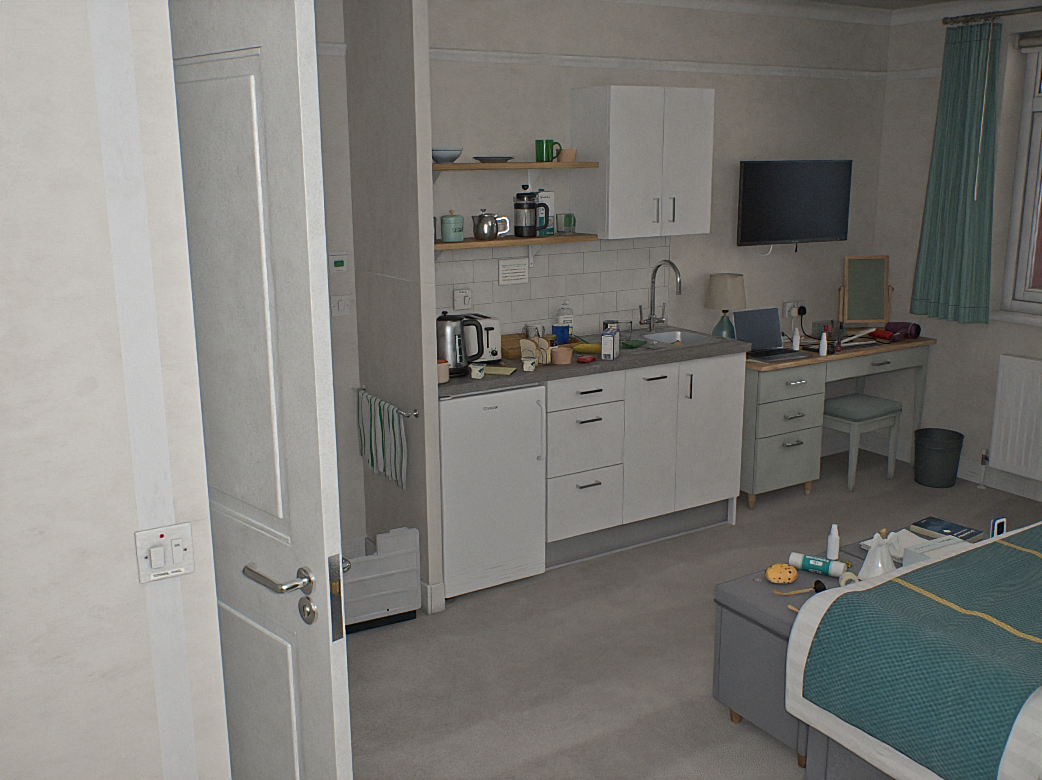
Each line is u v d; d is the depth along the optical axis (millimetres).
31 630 1505
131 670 1598
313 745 1879
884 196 5717
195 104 1799
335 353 4184
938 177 5290
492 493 4015
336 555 1753
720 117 5033
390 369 3971
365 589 3710
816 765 2645
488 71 4306
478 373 3909
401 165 3656
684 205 4631
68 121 1400
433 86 4186
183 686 1649
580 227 4607
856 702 2333
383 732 3130
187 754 1676
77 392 1475
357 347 4231
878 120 5643
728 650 3075
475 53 4235
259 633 1964
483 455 3957
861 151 5618
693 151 4598
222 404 1915
